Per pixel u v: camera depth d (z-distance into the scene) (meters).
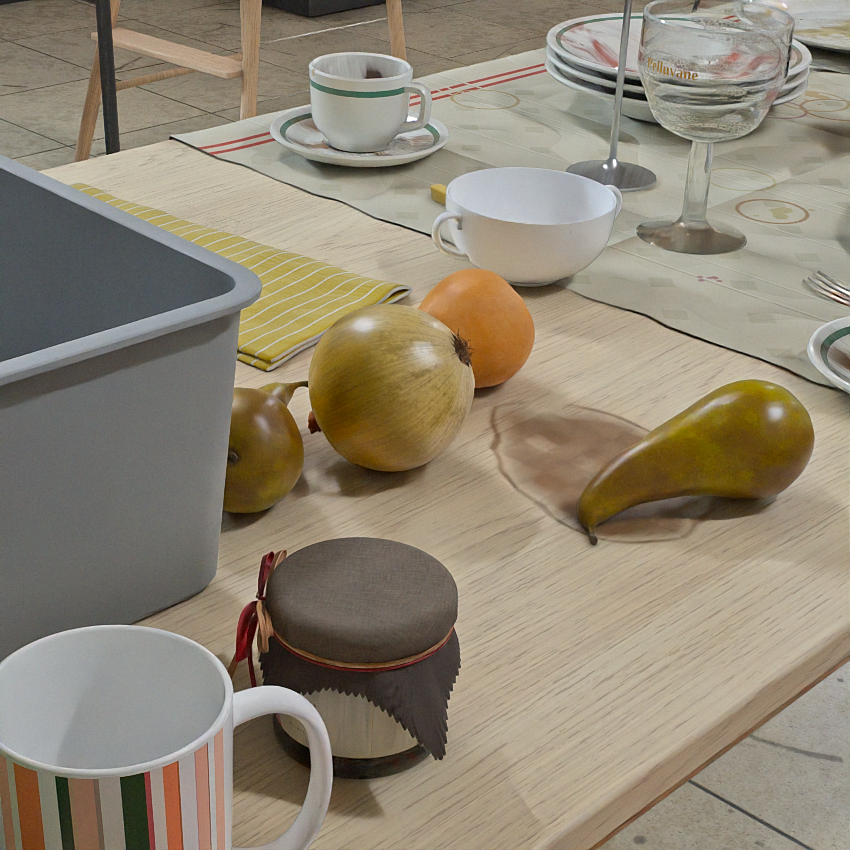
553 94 1.557
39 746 0.597
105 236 0.800
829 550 0.850
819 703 2.002
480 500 0.879
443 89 1.554
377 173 1.335
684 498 0.890
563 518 0.866
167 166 1.327
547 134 1.447
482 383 0.978
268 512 0.858
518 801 0.667
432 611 0.653
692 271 1.180
